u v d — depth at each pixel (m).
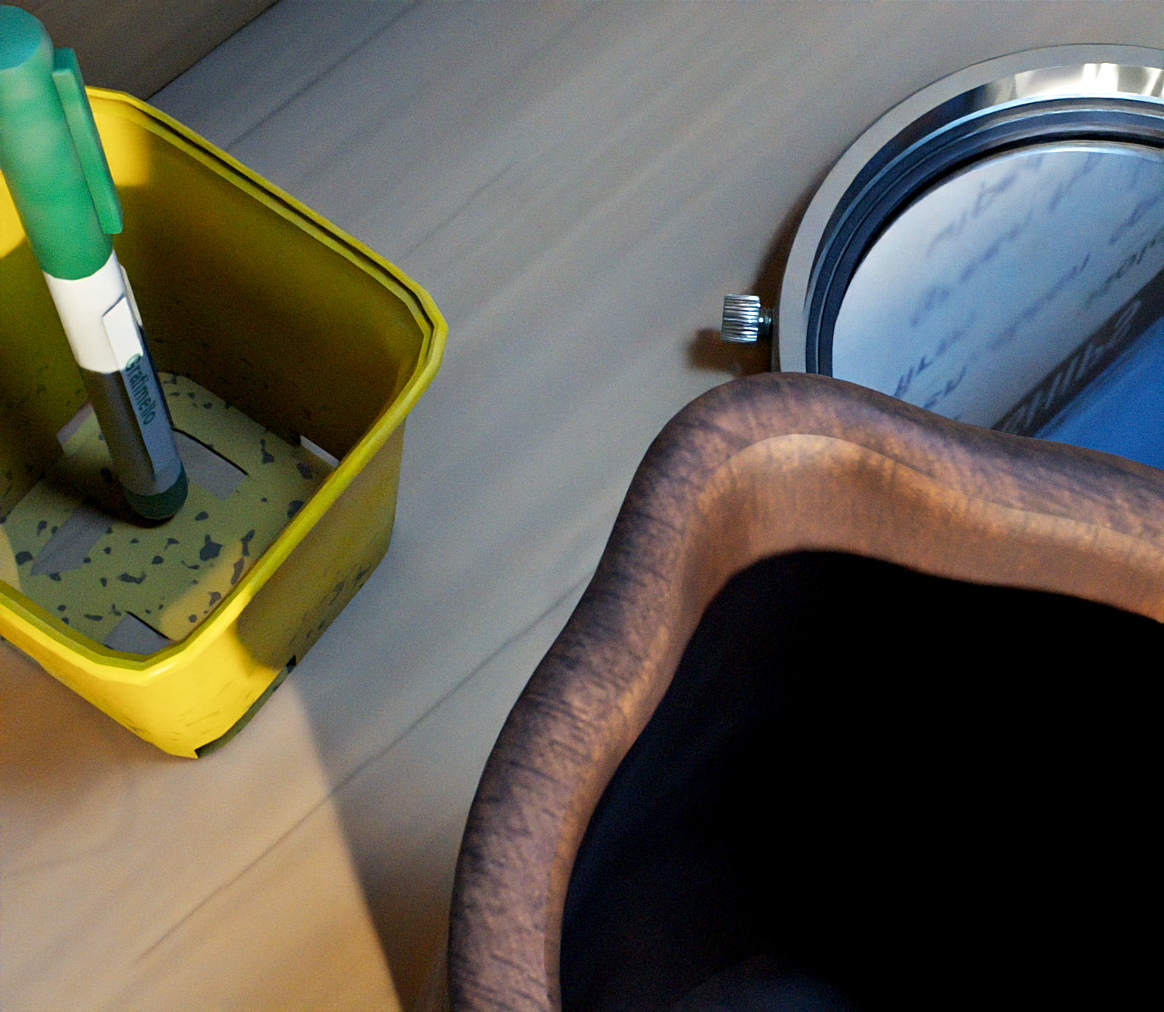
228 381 0.474
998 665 0.336
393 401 0.416
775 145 0.513
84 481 0.474
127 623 0.466
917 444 0.292
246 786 0.456
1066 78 0.506
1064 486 0.292
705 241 0.504
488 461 0.483
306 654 0.466
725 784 0.382
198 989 0.443
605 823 0.315
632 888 0.397
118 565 0.468
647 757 0.316
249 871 0.451
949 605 0.317
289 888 0.450
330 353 0.442
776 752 0.376
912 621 0.324
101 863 0.449
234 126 0.504
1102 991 0.427
